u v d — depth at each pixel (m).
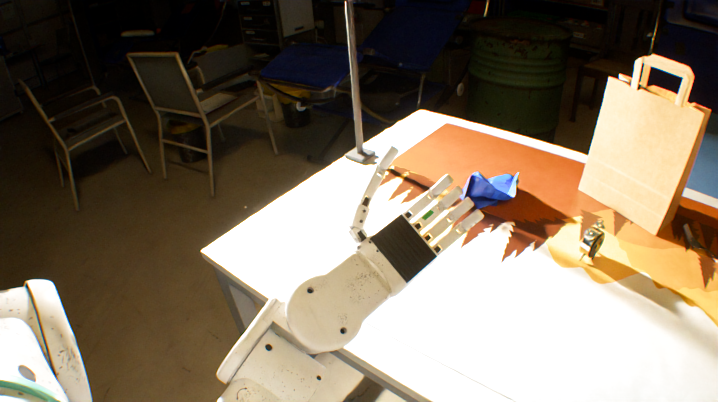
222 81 2.137
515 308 0.656
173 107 2.271
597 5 3.709
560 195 0.902
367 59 1.982
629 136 0.755
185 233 2.128
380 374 0.593
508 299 0.673
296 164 2.629
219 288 1.782
